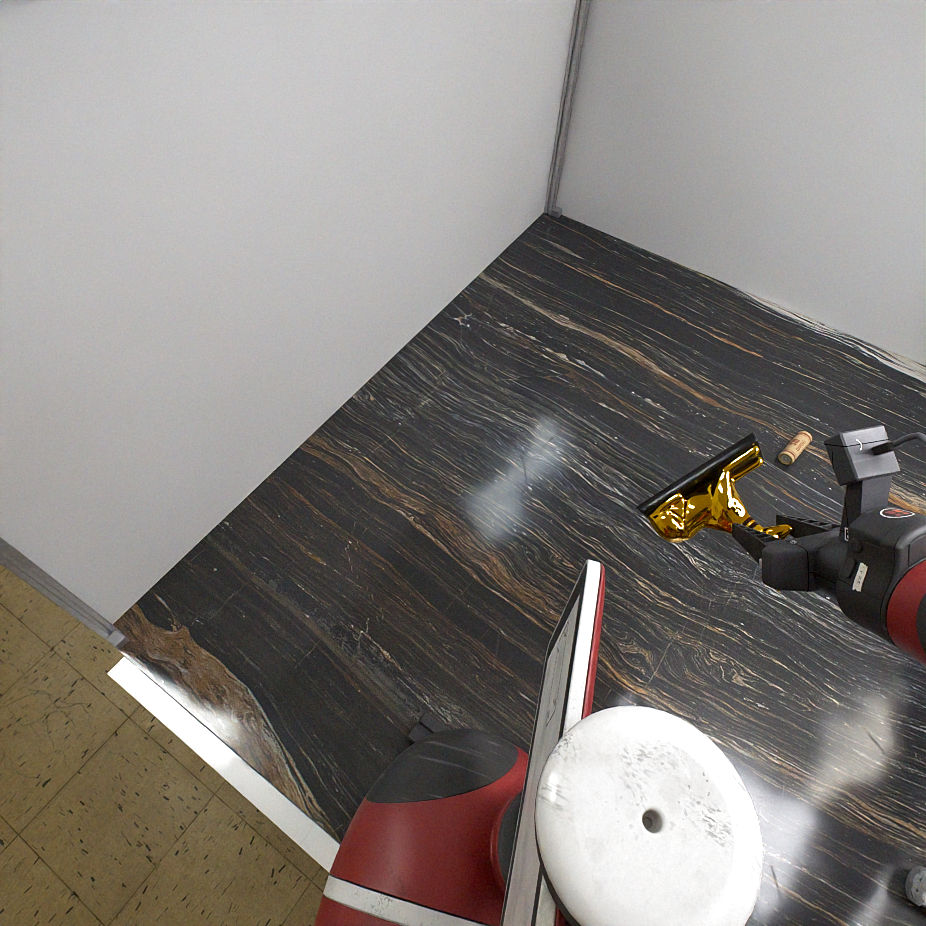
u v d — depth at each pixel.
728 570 0.998
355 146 0.853
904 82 0.982
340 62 0.759
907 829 0.804
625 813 0.225
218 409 0.883
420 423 1.147
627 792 0.229
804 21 1.001
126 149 0.594
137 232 0.645
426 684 0.887
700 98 1.163
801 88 1.064
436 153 1.020
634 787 0.230
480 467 1.096
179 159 0.645
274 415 1.002
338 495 1.056
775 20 1.021
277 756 0.830
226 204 0.721
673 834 0.222
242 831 1.443
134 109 0.582
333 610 0.944
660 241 1.409
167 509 0.897
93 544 0.811
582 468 1.101
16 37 0.483
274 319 0.888
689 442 1.139
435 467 1.093
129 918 1.350
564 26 1.163
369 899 0.399
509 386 1.203
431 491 1.066
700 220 1.322
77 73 0.529
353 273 0.991
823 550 0.557
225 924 1.348
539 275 1.386
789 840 0.793
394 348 1.225
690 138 1.221
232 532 1.012
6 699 1.590
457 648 0.917
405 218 1.037
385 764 0.828
